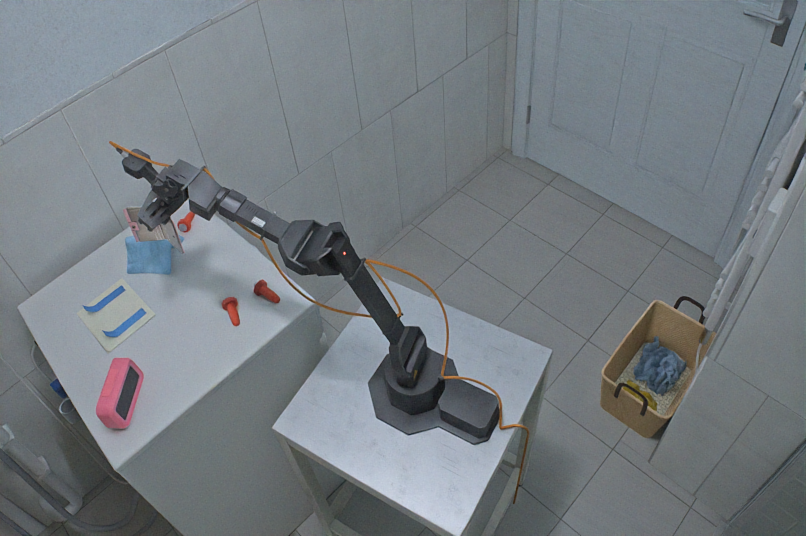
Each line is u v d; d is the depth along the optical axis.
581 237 2.535
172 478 1.275
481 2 2.296
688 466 1.719
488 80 2.601
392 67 2.114
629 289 2.331
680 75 2.039
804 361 1.199
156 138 1.571
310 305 1.345
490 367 1.344
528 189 2.757
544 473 1.896
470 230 2.626
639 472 1.855
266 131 1.842
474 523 1.819
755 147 1.965
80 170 1.451
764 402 1.353
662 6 1.937
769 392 1.322
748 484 1.552
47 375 1.661
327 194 2.195
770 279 1.161
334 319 2.393
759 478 1.505
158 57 1.461
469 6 2.255
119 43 1.373
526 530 1.785
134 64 1.422
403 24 2.046
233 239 1.506
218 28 1.544
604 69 2.273
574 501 1.826
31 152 1.335
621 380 2.069
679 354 2.075
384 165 2.357
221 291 1.397
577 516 1.792
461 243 2.583
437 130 2.503
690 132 2.139
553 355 2.177
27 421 1.678
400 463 1.220
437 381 1.241
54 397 1.715
